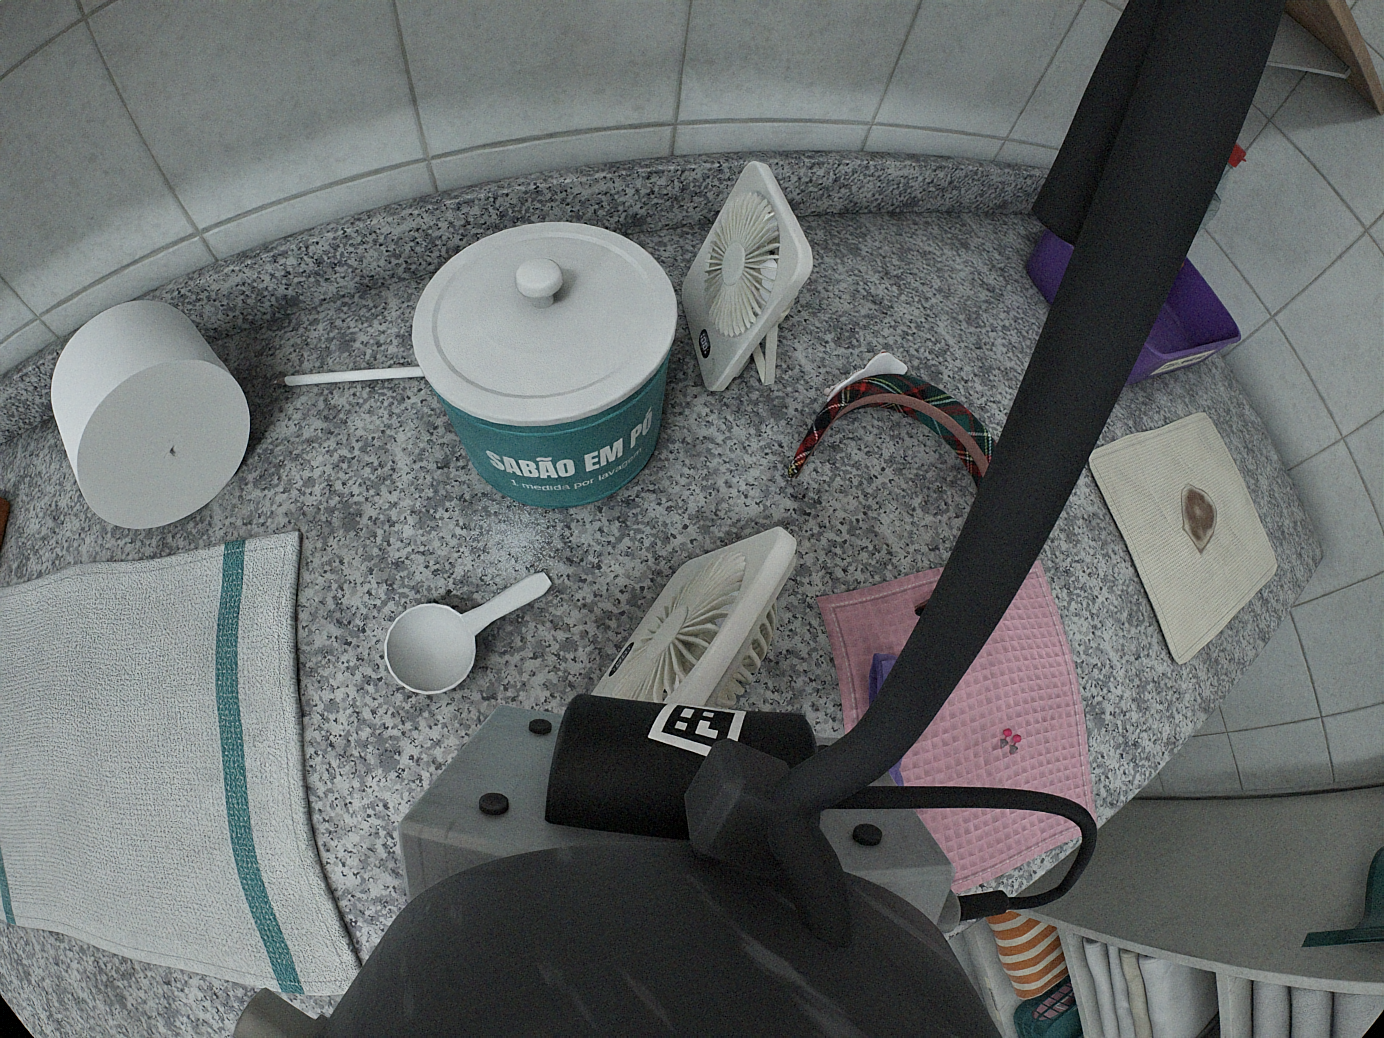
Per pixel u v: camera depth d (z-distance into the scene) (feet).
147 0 0.418
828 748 0.179
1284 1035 0.617
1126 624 1.189
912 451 1.310
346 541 1.027
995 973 2.694
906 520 1.225
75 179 0.601
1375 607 1.218
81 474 0.638
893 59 1.205
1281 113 1.131
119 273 0.870
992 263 1.721
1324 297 1.278
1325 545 1.488
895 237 1.681
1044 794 0.218
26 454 0.921
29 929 0.392
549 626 1.023
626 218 1.438
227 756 0.782
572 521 1.119
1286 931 0.880
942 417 1.256
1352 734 1.277
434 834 0.263
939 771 0.987
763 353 1.372
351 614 0.968
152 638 0.833
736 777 0.184
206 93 0.669
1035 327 1.609
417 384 1.205
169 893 0.614
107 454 0.684
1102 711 1.080
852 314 1.482
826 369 1.379
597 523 1.125
